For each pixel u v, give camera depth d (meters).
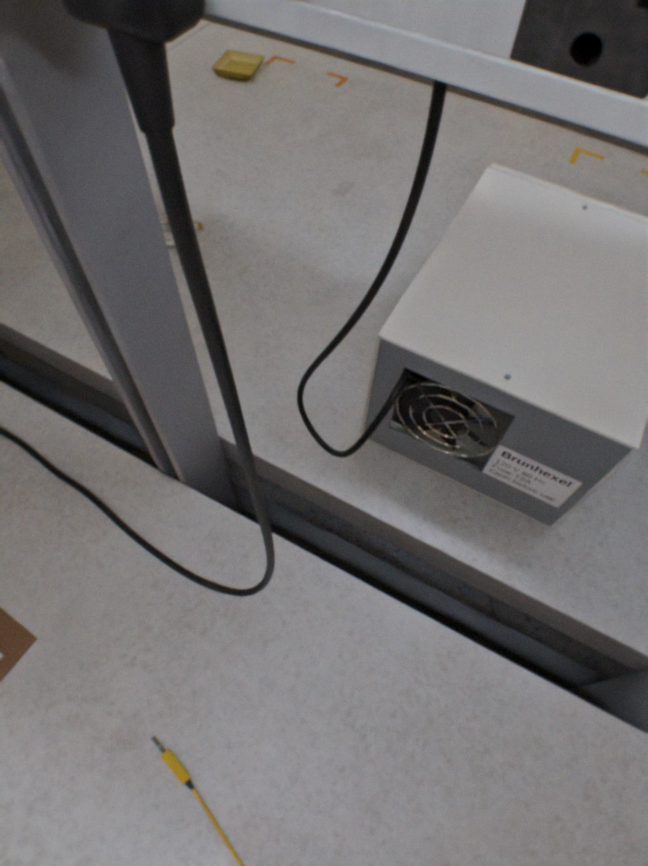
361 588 0.571
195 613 0.553
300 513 1.184
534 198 0.605
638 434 0.450
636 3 0.086
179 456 0.582
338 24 0.112
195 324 0.748
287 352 0.727
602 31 0.091
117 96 0.305
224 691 0.517
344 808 0.471
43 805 0.464
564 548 0.599
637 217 0.594
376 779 0.483
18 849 0.447
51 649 0.531
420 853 0.456
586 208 0.597
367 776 0.484
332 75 1.099
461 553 0.593
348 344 0.737
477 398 0.495
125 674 0.522
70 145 0.293
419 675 0.529
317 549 0.843
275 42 1.166
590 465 0.488
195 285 0.191
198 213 0.866
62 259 0.363
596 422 0.455
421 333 0.498
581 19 0.092
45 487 0.618
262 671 0.527
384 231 0.856
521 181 0.621
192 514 0.607
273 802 0.472
